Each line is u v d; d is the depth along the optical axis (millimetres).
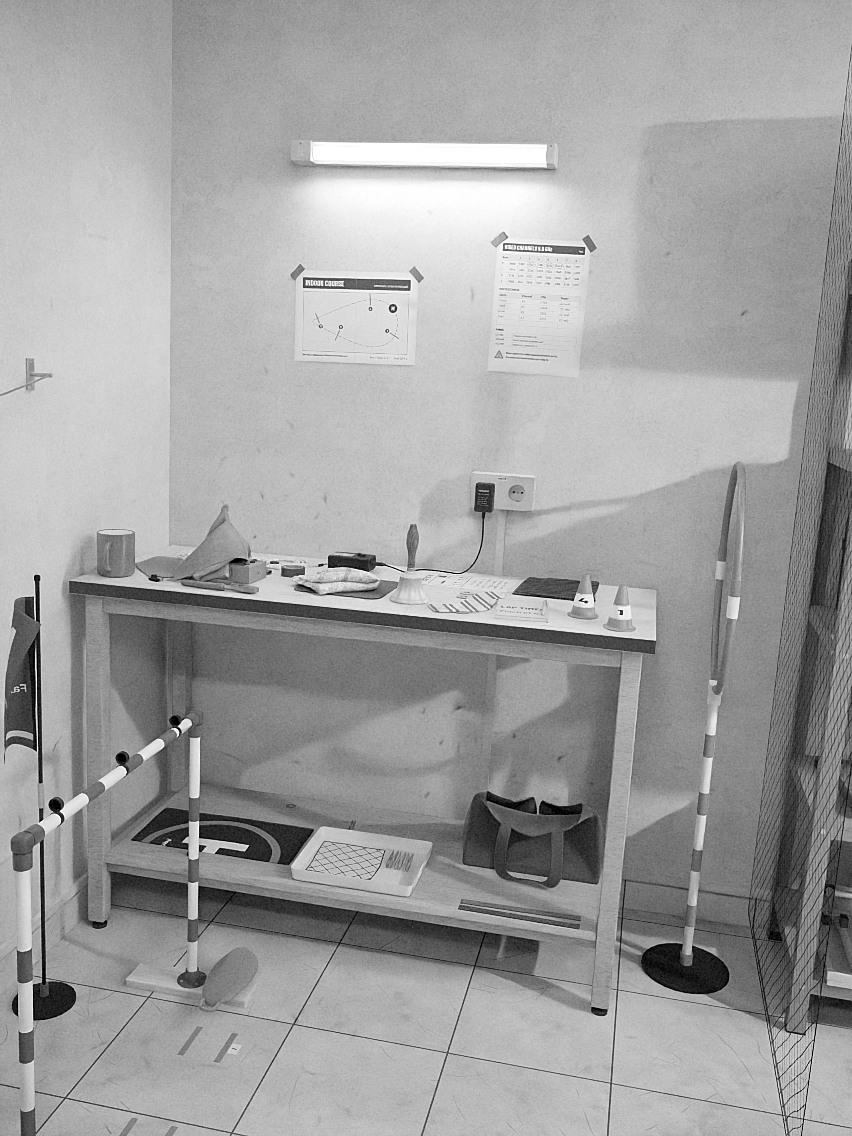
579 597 2079
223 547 2232
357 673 2615
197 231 2507
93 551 2302
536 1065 1959
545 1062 1969
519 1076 1926
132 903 2458
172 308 2554
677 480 2370
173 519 2649
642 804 2518
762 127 2209
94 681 2232
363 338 2466
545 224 2335
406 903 2171
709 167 2244
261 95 2420
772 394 2296
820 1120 1853
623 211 2296
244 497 2598
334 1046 1982
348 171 2407
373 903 2187
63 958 2221
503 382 2415
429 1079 1904
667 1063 1985
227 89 2434
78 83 2081
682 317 2308
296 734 2679
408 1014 2093
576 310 2353
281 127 2422
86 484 2248
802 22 2159
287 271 2478
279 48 2393
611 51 2246
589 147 2288
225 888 2272
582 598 2075
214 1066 1908
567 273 2343
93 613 2204
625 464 2388
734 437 2328
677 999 2193
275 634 2644
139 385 2438
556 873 2225
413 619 2032
